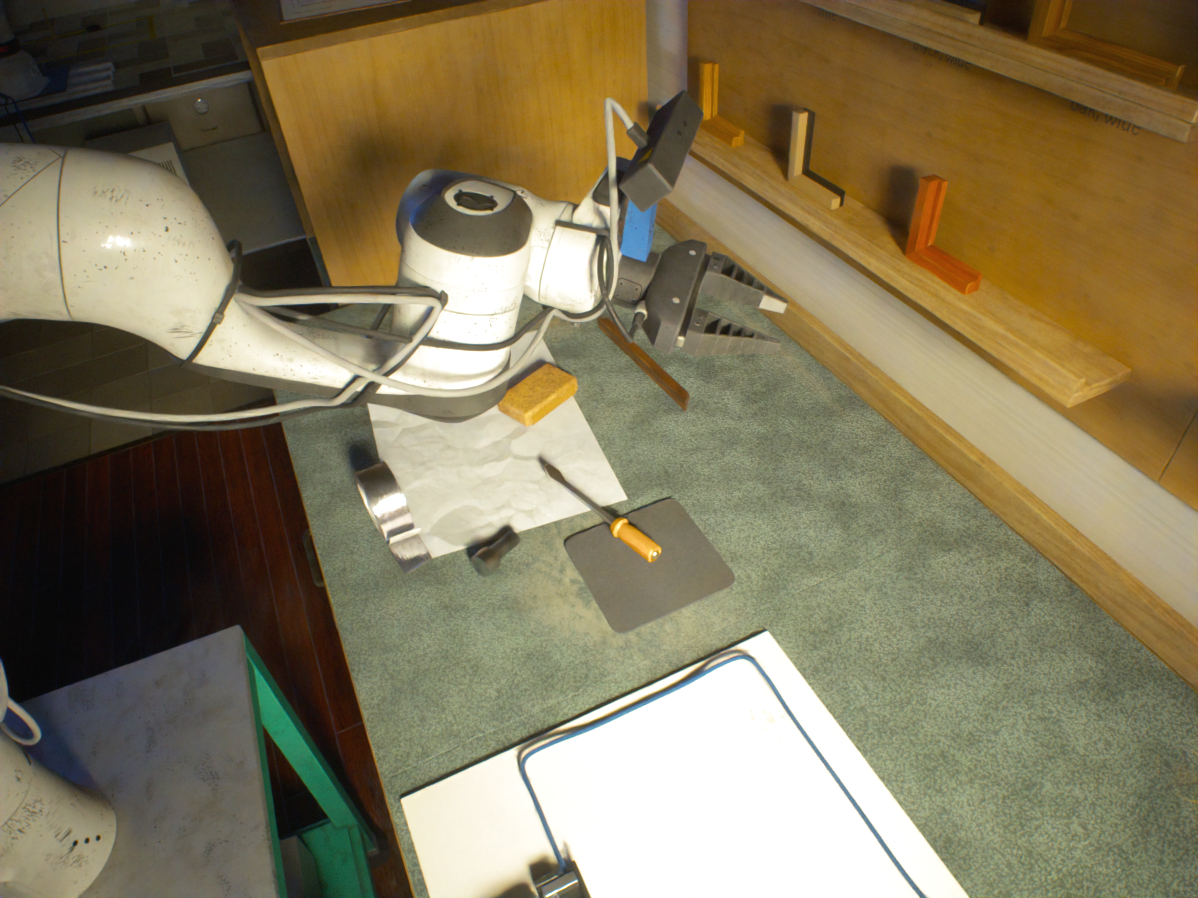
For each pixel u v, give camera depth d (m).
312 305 3.107
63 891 0.801
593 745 0.806
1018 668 0.838
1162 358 0.749
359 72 1.261
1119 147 0.718
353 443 1.179
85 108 2.472
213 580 2.130
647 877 0.711
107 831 0.855
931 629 0.881
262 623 2.016
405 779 0.800
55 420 2.696
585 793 0.771
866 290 1.148
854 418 1.140
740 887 0.699
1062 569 0.920
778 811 0.744
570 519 1.039
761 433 1.131
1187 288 0.704
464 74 1.331
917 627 0.884
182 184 0.518
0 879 0.749
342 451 1.168
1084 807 0.729
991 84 0.820
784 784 0.762
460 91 1.345
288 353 0.586
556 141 1.472
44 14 2.959
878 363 1.180
